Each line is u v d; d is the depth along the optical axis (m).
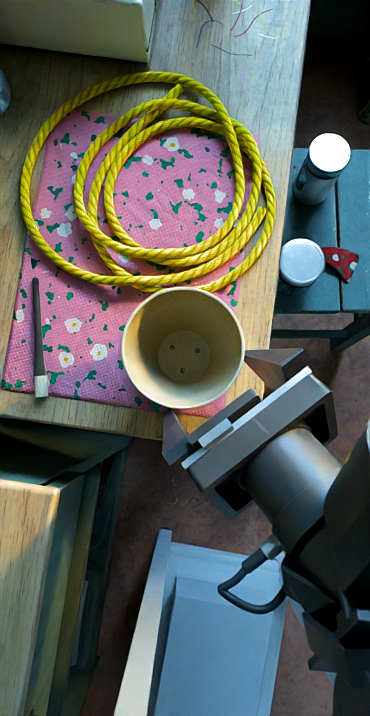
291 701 1.085
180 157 0.444
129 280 0.411
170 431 0.307
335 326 1.190
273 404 0.269
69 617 0.772
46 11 0.401
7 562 0.353
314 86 1.268
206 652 0.859
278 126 0.450
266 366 0.317
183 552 0.991
